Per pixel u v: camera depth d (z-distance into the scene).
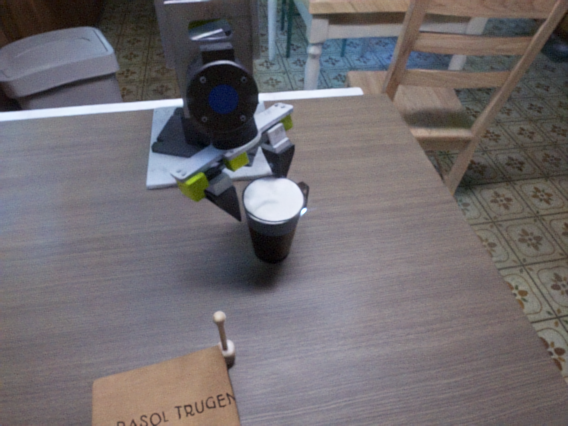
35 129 0.667
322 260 0.501
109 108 0.721
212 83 0.270
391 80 1.038
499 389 0.397
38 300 0.447
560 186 1.747
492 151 1.902
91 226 0.525
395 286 0.478
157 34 2.659
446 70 1.029
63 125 0.676
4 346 0.409
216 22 0.333
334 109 0.737
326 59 2.486
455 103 1.369
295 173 0.611
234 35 0.295
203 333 0.429
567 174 1.807
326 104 0.748
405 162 0.639
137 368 0.400
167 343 0.419
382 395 0.390
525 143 1.959
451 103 1.368
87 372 0.395
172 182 0.574
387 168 0.627
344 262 0.500
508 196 1.689
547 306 1.323
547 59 2.638
